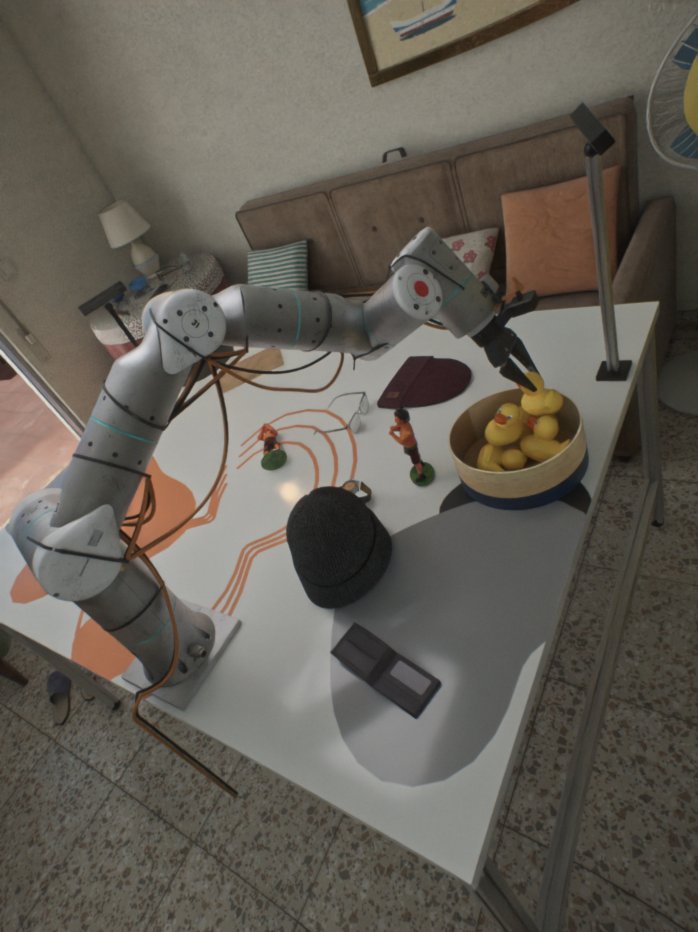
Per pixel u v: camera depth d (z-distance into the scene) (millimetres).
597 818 1392
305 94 2572
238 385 1944
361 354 1141
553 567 994
